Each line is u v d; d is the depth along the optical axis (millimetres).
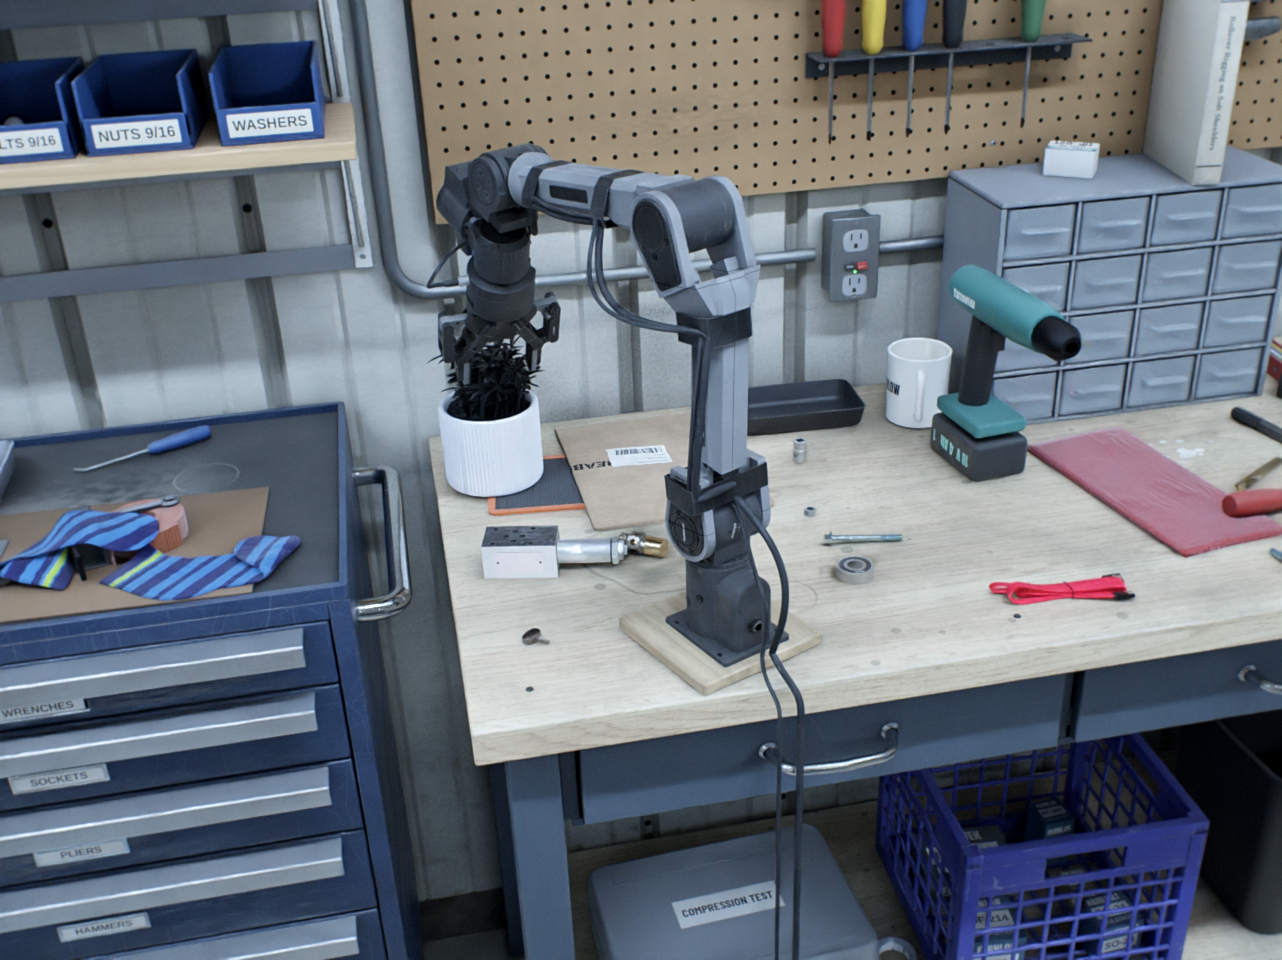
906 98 1684
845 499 1586
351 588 1380
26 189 1542
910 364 1707
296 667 1314
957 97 1697
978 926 1848
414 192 1638
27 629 1275
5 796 1352
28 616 1303
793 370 1873
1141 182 1654
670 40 1594
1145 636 1329
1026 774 2288
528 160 1319
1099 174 1693
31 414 1666
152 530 1390
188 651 1305
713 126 1650
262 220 1616
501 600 1417
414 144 1612
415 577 1878
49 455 1632
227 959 1464
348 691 1379
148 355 1662
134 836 1406
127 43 1500
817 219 1759
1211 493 1559
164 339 1657
